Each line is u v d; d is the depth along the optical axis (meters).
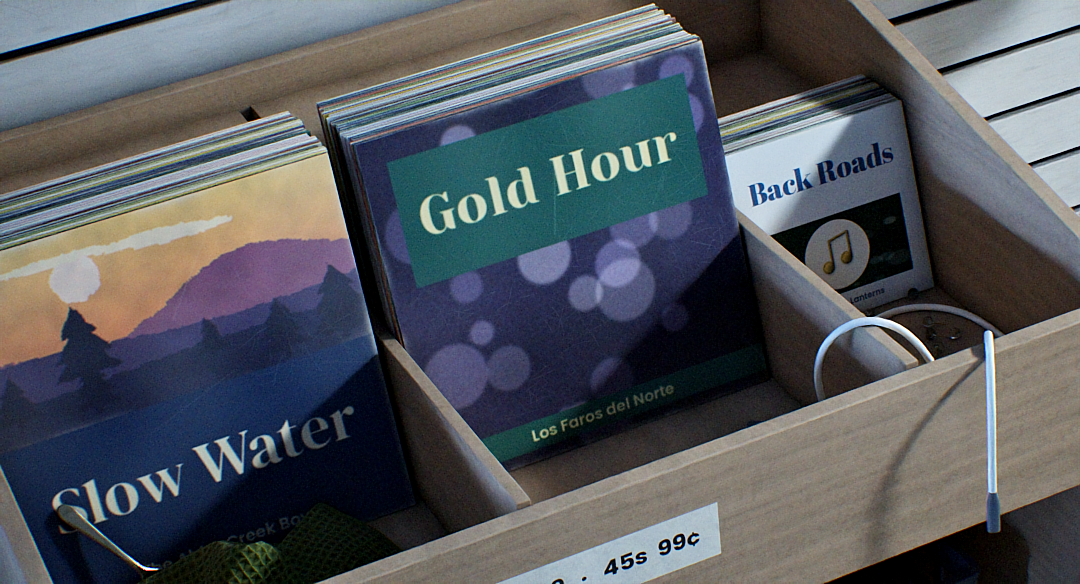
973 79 2.641
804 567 1.959
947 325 2.226
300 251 1.981
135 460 1.964
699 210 2.114
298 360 2.000
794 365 2.127
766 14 2.434
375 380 2.030
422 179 2.009
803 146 2.197
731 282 2.141
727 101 2.378
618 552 1.865
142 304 1.940
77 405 1.936
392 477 2.055
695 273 2.126
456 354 2.054
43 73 2.175
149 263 1.935
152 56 2.213
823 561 1.965
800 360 2.113
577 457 2.106
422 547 1.798
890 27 2.240
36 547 1.787
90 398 1.939
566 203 2.064
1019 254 2.128
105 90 2.208
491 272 2.051
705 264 2.128
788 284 2.086
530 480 2.084
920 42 2.587
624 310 2.106
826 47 2.338
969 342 2.199
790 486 1.912
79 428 1.941
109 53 2.193
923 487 1.976
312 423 2.017
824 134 2.203
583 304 2.090
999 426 1.982
